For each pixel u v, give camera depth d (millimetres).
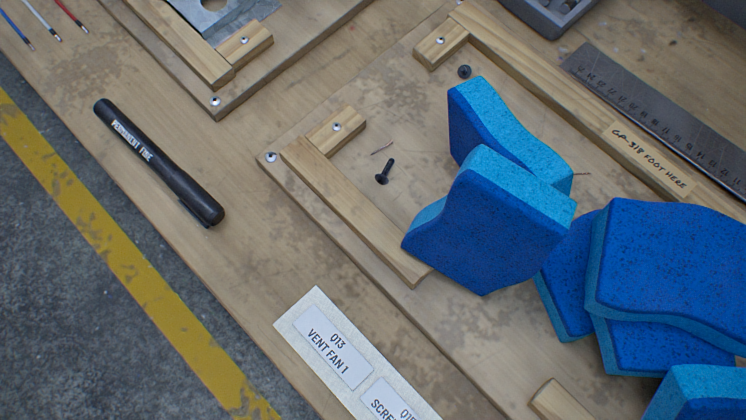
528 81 477
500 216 345
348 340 423
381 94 485
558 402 385
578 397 398
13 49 520
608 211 365
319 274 443
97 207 1442
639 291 342
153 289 1366
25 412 1272
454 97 410
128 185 471
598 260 358
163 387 1287
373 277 430
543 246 348
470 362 407
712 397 325
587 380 402
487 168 339
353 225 432
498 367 406
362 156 465
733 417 328
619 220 358
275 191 468
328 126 461
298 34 508
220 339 1323
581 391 399
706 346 357
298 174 453
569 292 397
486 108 402
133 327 1335
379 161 463
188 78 493
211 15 501
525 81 480
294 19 514
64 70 512
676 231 355
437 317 418
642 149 451
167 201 466
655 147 465
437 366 418
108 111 478
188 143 484
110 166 478
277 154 466
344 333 425
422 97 484
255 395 1279
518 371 404
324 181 444
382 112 479
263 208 463
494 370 405
